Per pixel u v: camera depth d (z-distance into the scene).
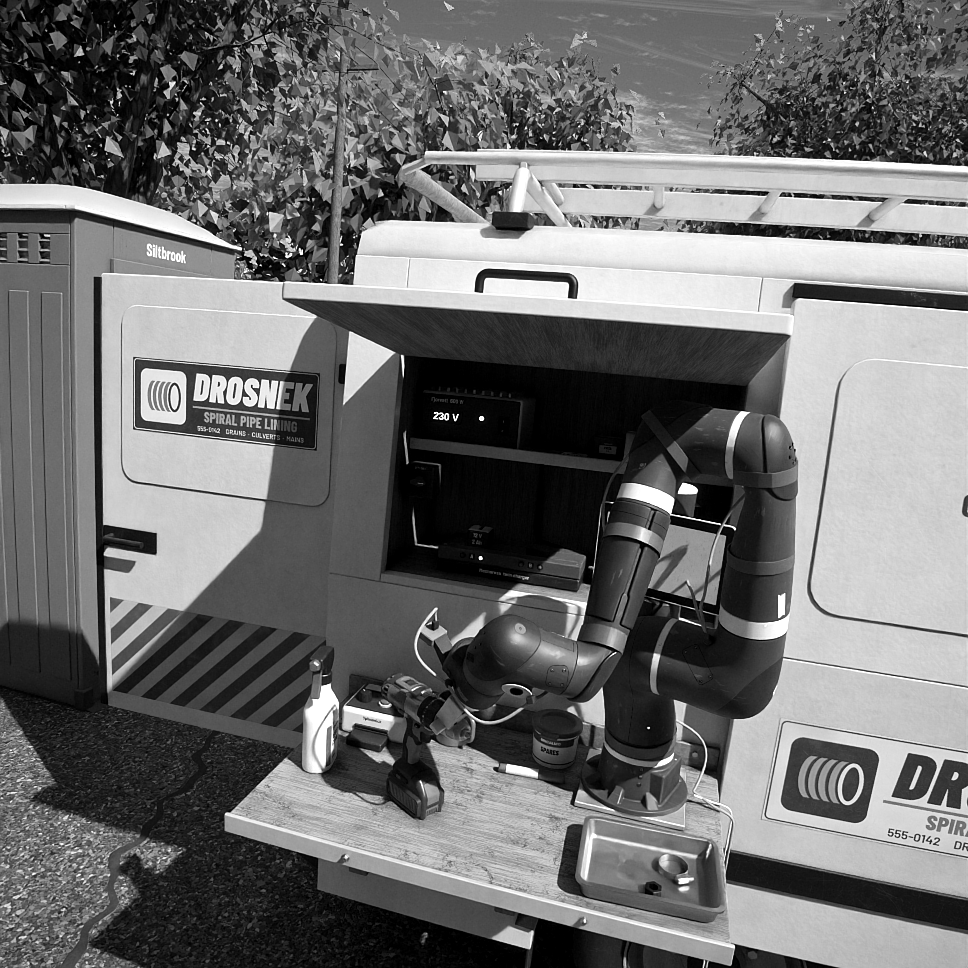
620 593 1.075
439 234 1.582
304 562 1.949
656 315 0.958
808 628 1.391
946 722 1.344
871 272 1.362
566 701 1.595
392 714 1.523
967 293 1.321
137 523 2.053
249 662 2.039
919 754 1.365
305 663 1.998
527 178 1.561
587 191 2.031
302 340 1.844
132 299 1.943
